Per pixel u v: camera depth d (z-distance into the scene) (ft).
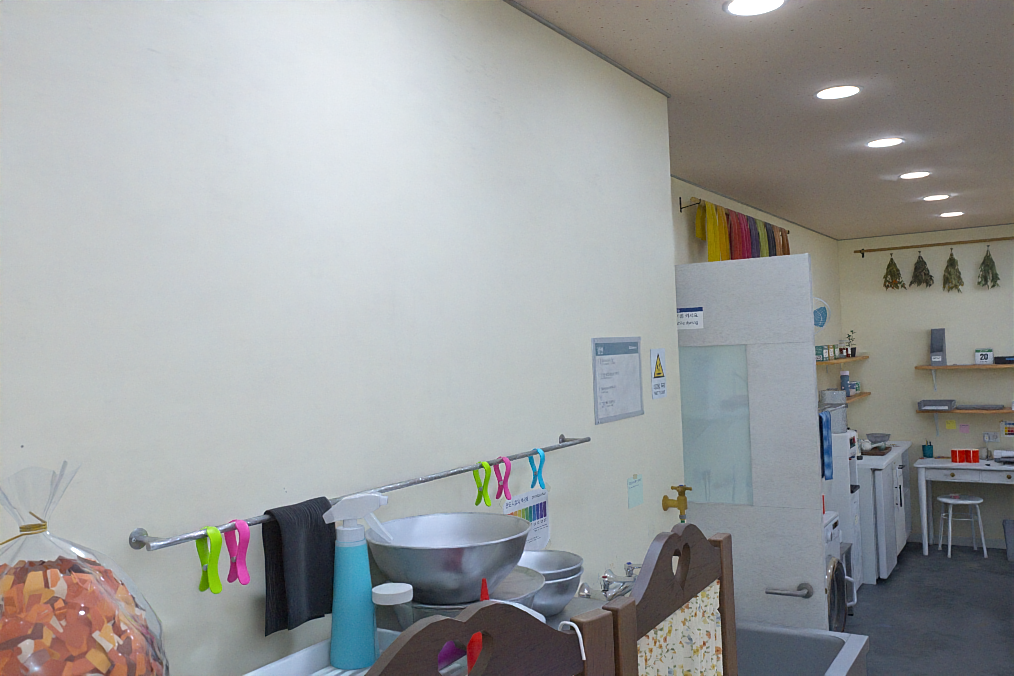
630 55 8.523
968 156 14.226
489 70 6.758
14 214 3.604
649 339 9.180
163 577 4.120
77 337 3.812
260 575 4.615
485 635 2.712
